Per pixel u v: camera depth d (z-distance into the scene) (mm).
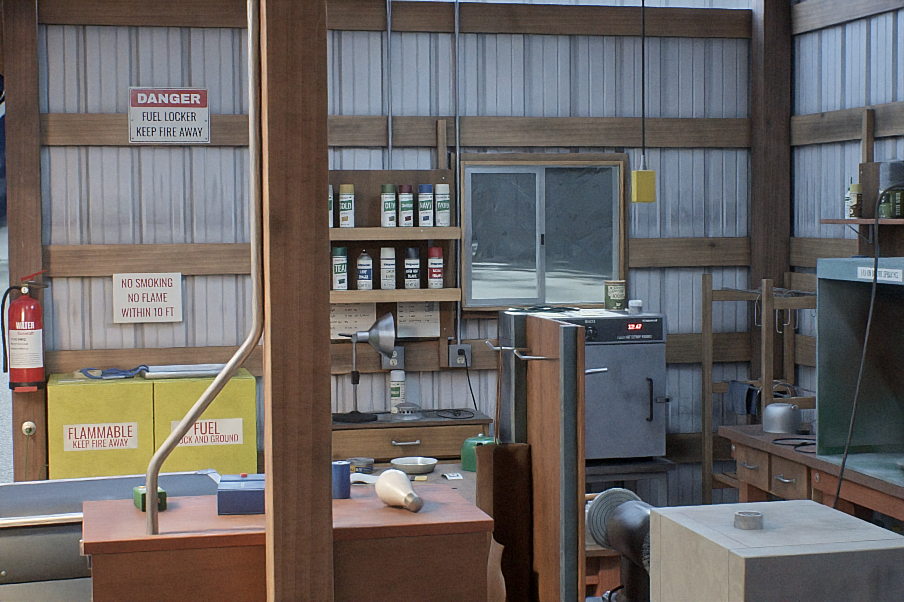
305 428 2221
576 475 3216
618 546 3466
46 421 6834
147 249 6860
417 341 7166
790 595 2586
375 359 7124
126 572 2261
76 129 6762
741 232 7552
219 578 2293
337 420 6774
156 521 2293
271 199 2193
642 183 4912
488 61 7214
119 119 6803
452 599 2378
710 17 7417
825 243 7061
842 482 5557
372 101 7097
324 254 2214
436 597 2372
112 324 6878
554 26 7240
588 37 7322
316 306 2216
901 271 5060
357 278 6924
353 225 6901
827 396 5672
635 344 6752
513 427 3587
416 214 7082
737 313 7571
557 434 3350
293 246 2204
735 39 7493
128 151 6856
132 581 2263
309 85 2197
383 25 7053
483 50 7220
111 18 6773
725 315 7555
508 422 7045
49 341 6819
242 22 6905
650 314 6831
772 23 7343
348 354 7093
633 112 7392
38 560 3354
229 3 6887
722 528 2791
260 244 2247
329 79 7046
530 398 3551
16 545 3338
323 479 2231
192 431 6487
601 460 6904
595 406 6723
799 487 5853
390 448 6735
